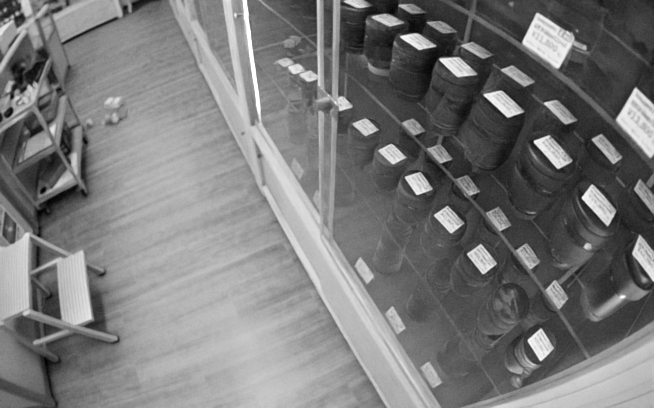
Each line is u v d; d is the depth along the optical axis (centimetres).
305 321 151.3
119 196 195.9
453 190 73.7
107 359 134.9
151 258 170.2
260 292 159.9
